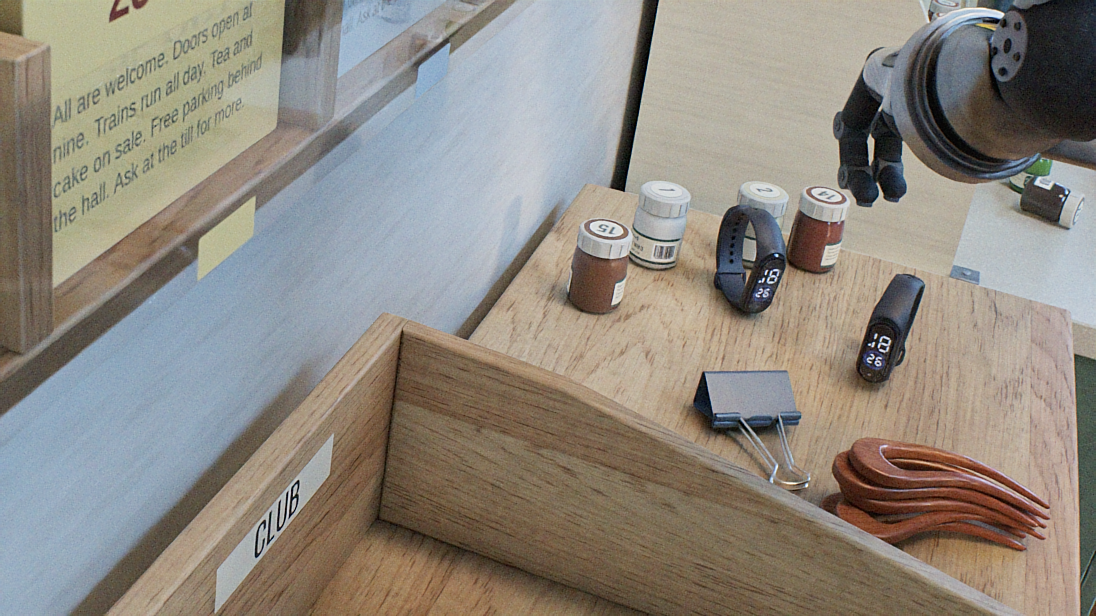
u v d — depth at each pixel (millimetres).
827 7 1072
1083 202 1192
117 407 479
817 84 1099
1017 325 872
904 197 1097
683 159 1181
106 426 475
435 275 792
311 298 621
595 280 853
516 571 646
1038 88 413
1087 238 1179
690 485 584
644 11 1173
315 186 590
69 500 464
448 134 744
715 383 758
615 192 1027
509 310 864
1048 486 714
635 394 785
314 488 574
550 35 892
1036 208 1202
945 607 545
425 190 732
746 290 854
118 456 489
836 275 925
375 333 623
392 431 651
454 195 785
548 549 633
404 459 654
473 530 650
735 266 896
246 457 601
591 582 629
